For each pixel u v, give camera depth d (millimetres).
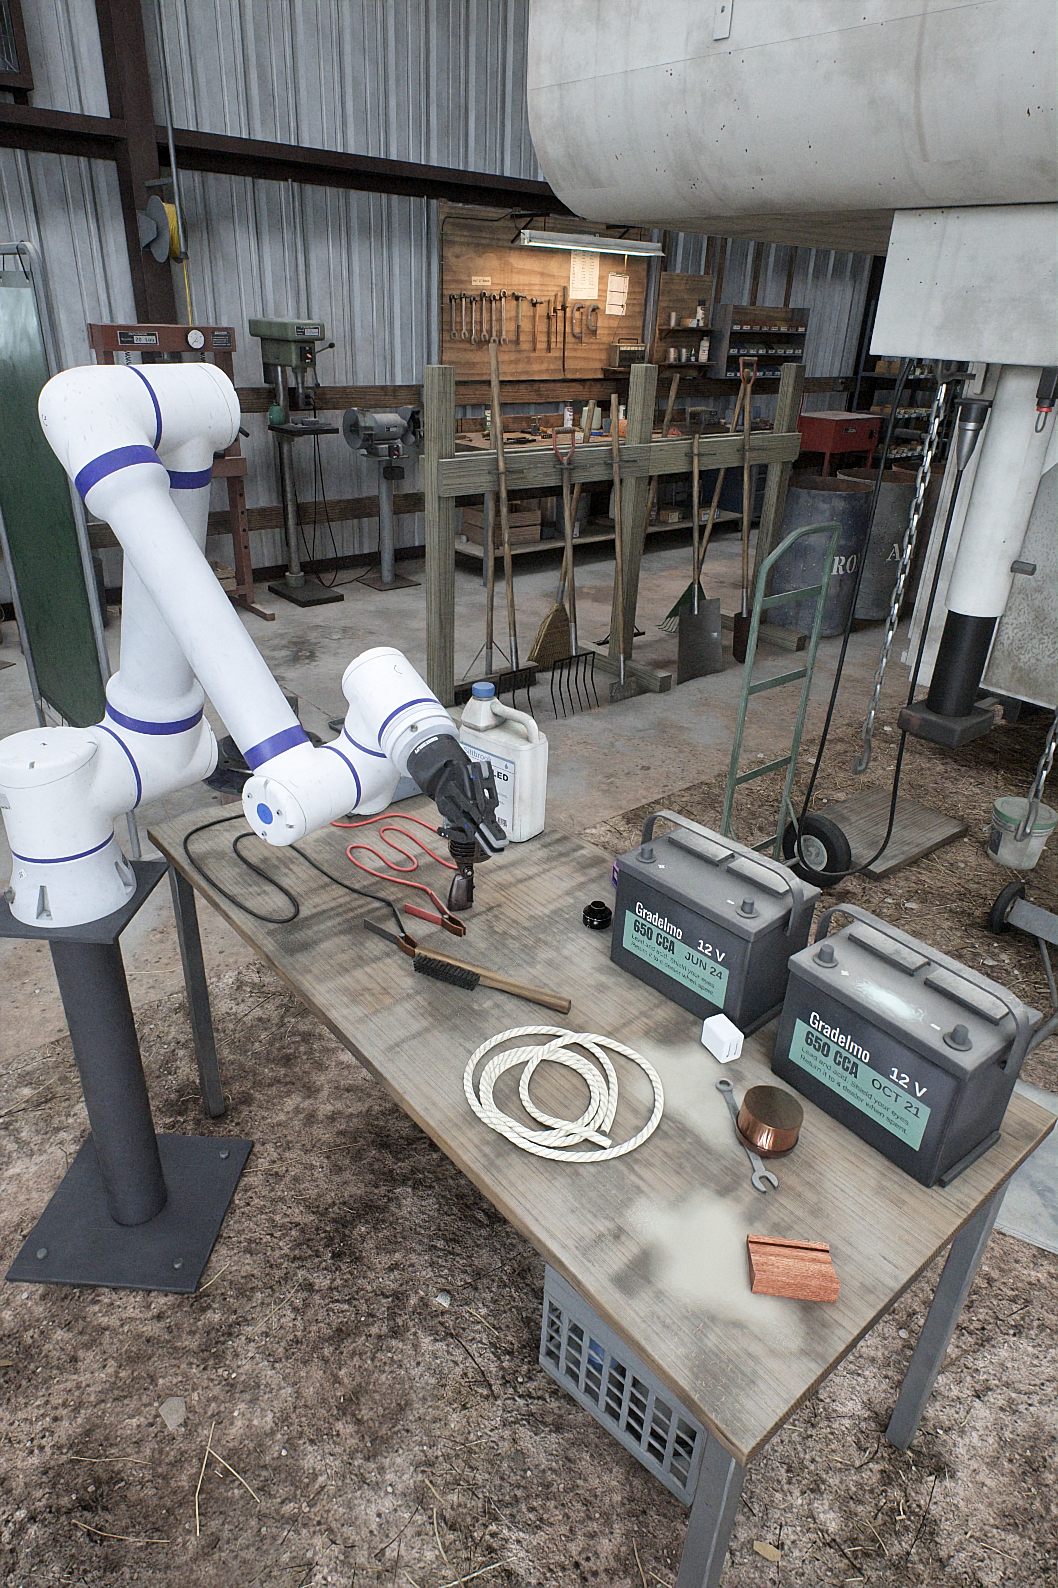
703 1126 1257
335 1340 1760
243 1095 2290
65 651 3126
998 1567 1478
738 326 7923
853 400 9971
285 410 5696
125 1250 1895
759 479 8309
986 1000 1179
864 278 9409
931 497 6240
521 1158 1200
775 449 5088
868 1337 1805
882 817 3619
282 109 5449
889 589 6072
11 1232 1935
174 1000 2587
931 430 1979
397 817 1980
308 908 1673
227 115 5283
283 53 5348
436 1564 1454
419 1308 1823
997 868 3386
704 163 1792
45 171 4843
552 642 4980
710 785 3894
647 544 7873
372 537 6856
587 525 7494
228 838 1877
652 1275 1060
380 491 6190
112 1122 1820
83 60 4797
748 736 4358
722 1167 1199
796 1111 1221
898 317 1771
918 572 6454
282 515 6137
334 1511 1512
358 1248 1933
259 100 5356
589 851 1886
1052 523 3470
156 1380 1683
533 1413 1658
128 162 5052
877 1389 1718
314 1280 1866
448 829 1216
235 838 1866
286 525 6002
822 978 1230
